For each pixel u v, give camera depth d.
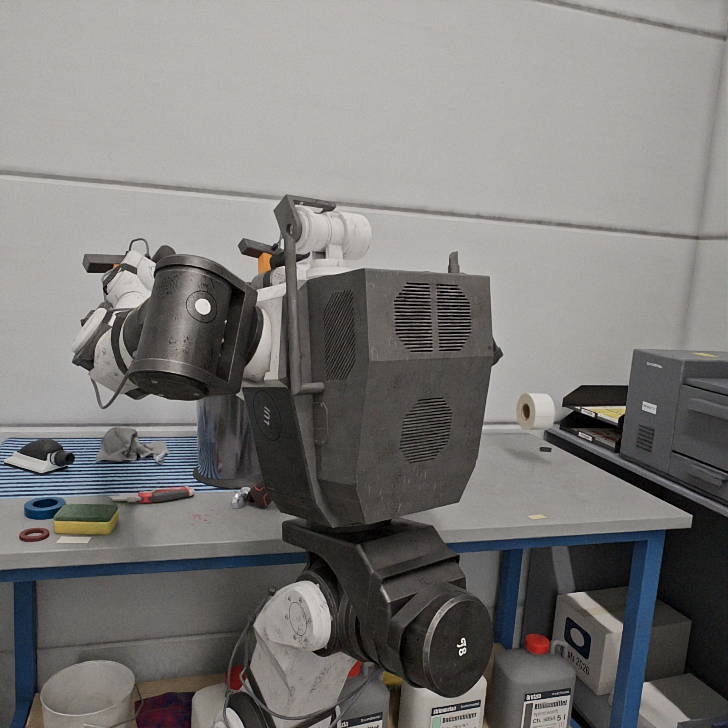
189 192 1.720
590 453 2.185
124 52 1.620
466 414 0.820
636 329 2.175
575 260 2.069
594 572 2.270
